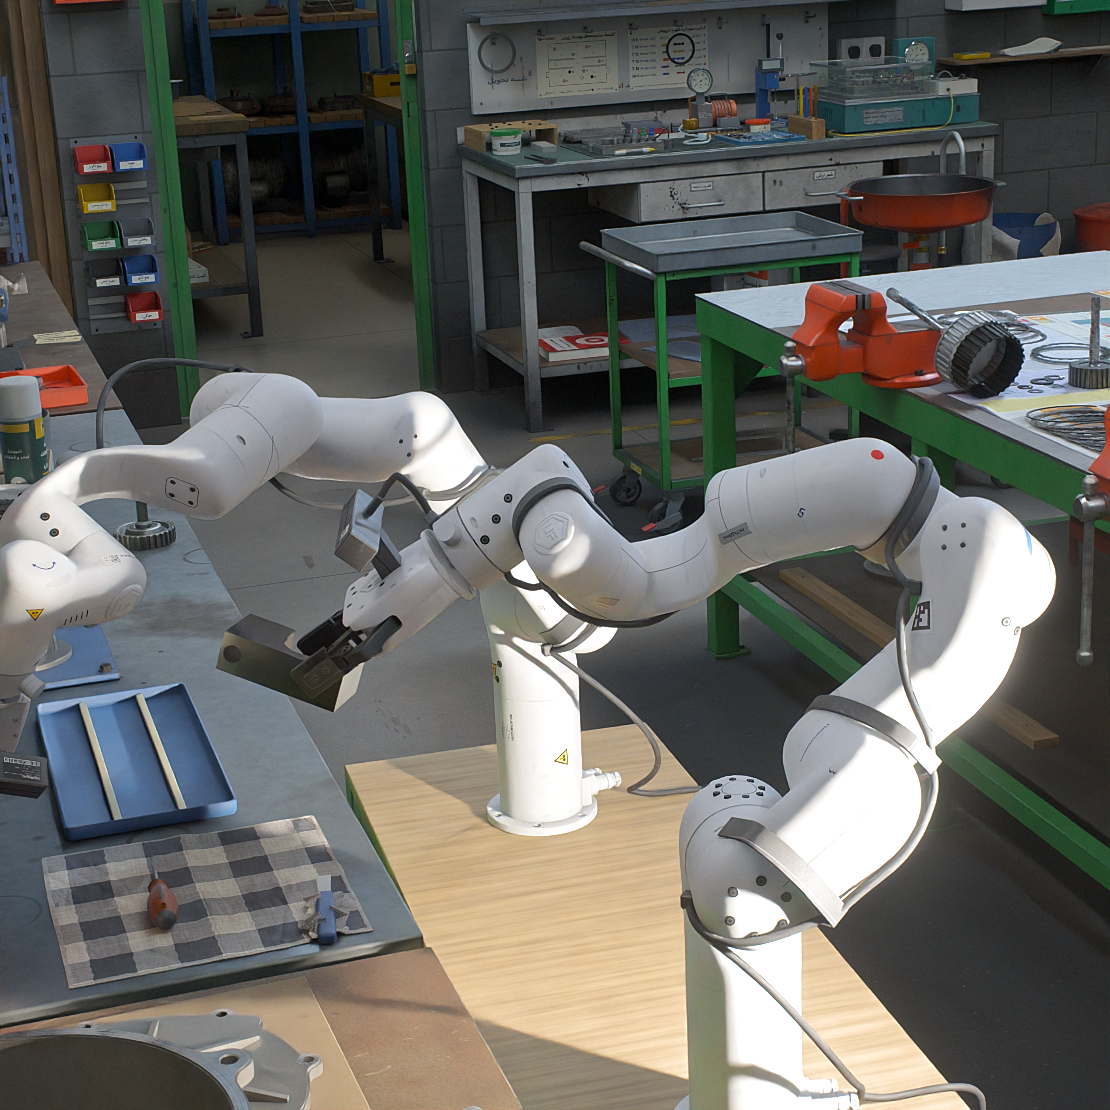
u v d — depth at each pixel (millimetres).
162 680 2527
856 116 7217
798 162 7126
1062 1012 3419
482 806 2468
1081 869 3893
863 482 1718
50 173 7173
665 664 4986
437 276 7570
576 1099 1871
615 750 2607
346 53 11586
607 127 7467
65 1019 1776
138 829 2123
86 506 3259
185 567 2944
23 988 1830
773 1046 1743
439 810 2462
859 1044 1938
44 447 3179
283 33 11456
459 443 2202
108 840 2107
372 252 10702
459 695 4855
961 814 4137
